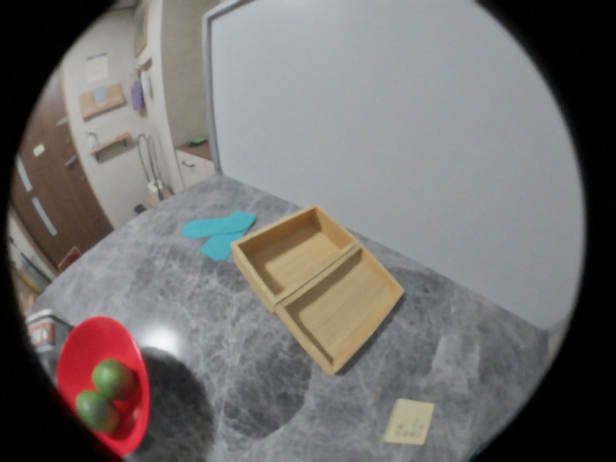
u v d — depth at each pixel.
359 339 0.256
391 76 0.240
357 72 0.269
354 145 0.366
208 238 0.441
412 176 0.325
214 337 0.265
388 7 0.148
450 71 0.170
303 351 0.263
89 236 1.271
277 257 0.387
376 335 0.283
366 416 0.175
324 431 0.161
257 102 0.436
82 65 0.425
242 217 0.495
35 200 0.557
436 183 0.300
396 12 0.149
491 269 0.283
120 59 0.714
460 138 0.226
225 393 0.197
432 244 0.367
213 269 0.373
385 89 0.262
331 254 0.414
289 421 0.174
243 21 0.289
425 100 0.231
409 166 0.319
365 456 0.120
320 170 0.452
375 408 0.183
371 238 0.469
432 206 0.328
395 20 0.162
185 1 0.452
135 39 0.639
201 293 0.327
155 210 0.517
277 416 0.179
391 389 0.205
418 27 0.149
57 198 0.806
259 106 0.440
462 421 0.119
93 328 0.160
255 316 0.305
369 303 0.319
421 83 0.216
